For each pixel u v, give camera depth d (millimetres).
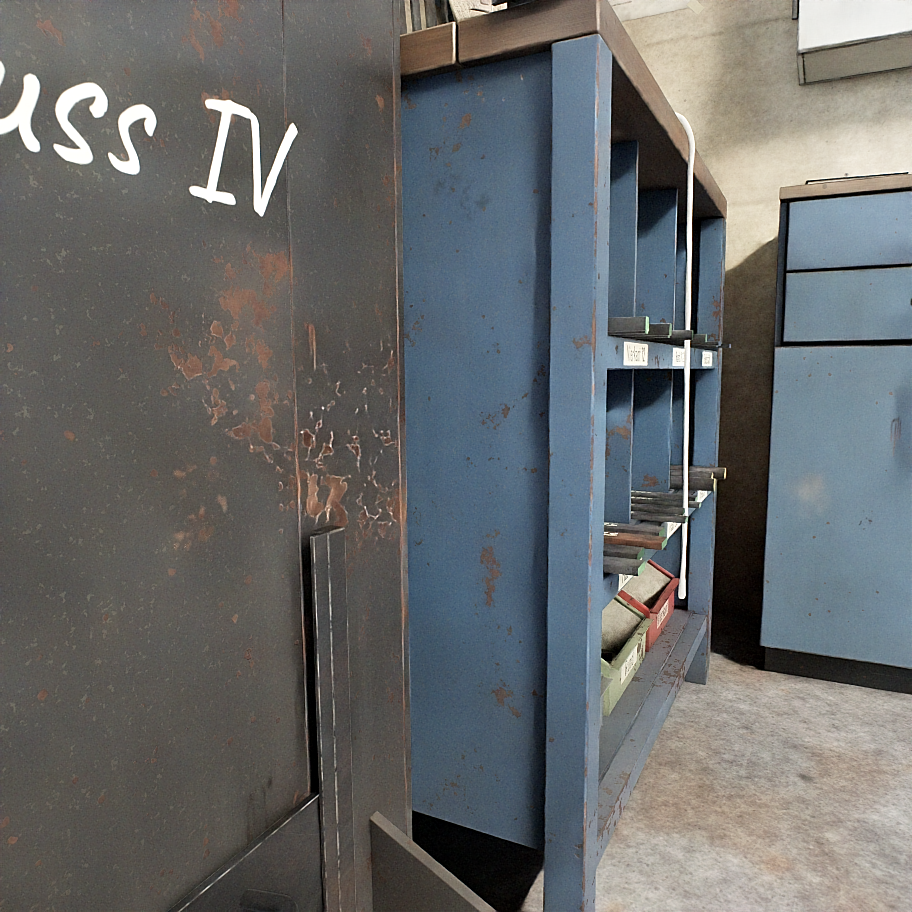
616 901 784
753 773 1031
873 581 1237
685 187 1018
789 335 1254
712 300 1238
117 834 388
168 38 391
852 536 1244
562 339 584
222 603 450
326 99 515
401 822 666
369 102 563
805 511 1274
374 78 567
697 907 773
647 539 749
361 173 558
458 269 633
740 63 1566
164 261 397
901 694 1274
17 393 328
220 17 423
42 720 346
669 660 1103
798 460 1270
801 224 1225
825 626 1280
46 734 349
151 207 388
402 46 620
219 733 453
